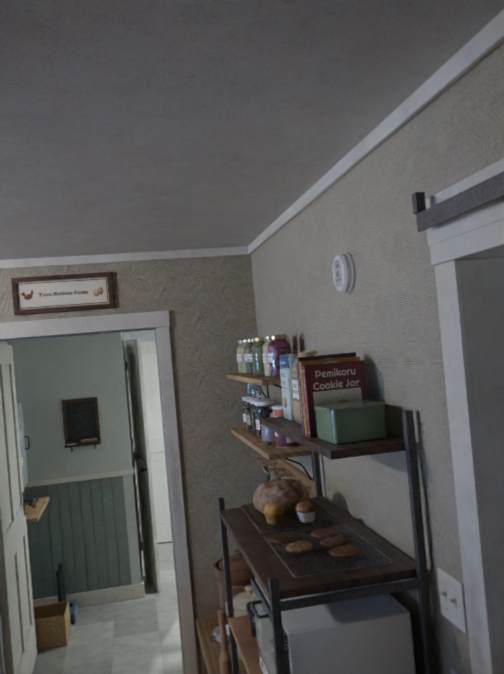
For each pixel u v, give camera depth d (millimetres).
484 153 1232
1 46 1091
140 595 5036
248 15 1060
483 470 1352
